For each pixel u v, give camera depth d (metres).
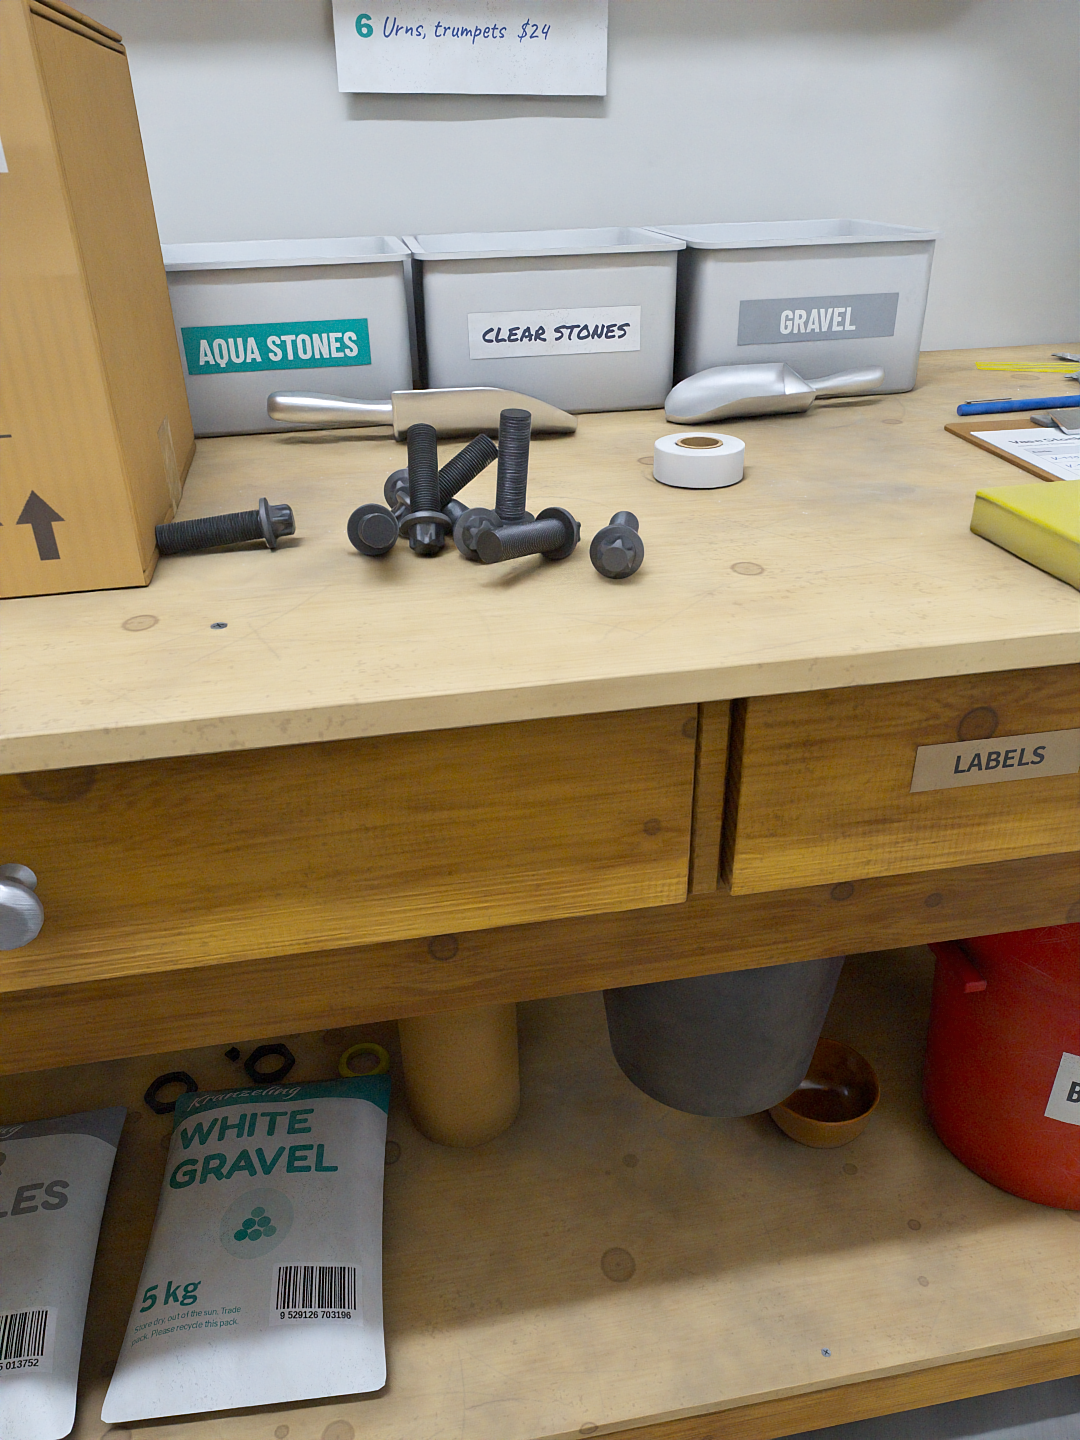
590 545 0.519
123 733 0.406
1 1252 0.891
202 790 0.453
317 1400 0.841
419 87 0.846
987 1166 0.988
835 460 0.701
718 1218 0.974
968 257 1.000
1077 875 0.629
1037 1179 0.960
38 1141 0.996
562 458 0.719
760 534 0.577
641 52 0.874
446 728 0.431
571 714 0.437
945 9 0.898
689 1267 0.933
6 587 0.513
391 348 0.781
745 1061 0.812
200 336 0.752
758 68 0.894
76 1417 0.834
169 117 0.838
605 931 0.585
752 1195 0.994
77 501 0.500
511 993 0.595
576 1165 1.027
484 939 0.573
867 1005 1.206
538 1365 0.861
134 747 0.409
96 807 0.448
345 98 0.853
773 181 0.939
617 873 0.513
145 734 0.408
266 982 0.561
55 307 0.461
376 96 0.856
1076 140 0.967
